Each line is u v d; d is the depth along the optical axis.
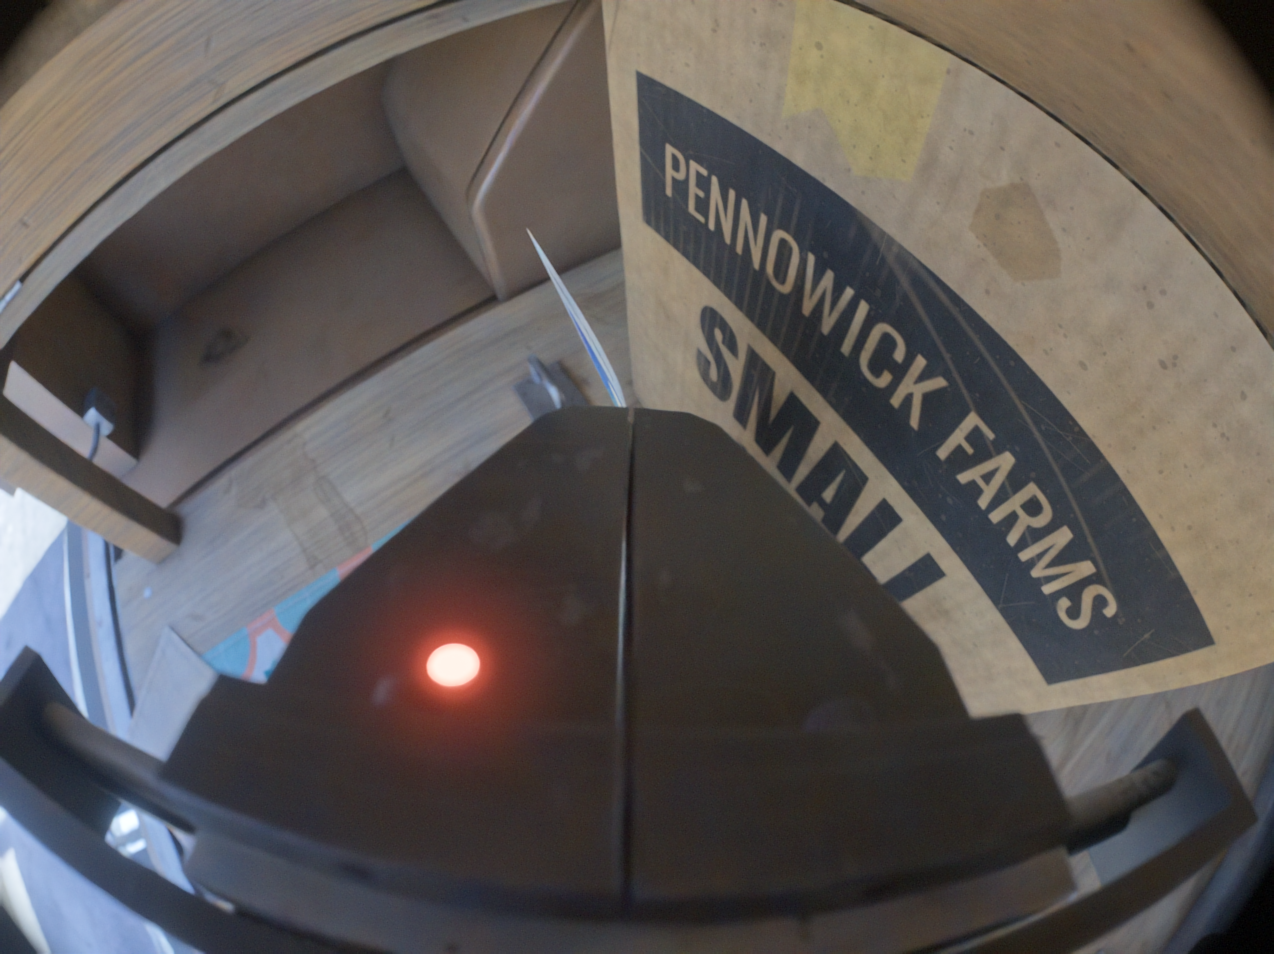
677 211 0.229
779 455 0.278
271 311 0.533
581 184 0.434
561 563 0.062
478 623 0.053
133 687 0.346
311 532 0.404
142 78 0.137
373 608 0.054
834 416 0.214
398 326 0.503
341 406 0.453
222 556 0.398
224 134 0.196
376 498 0.414
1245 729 0.254
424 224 0.569
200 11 0.131
